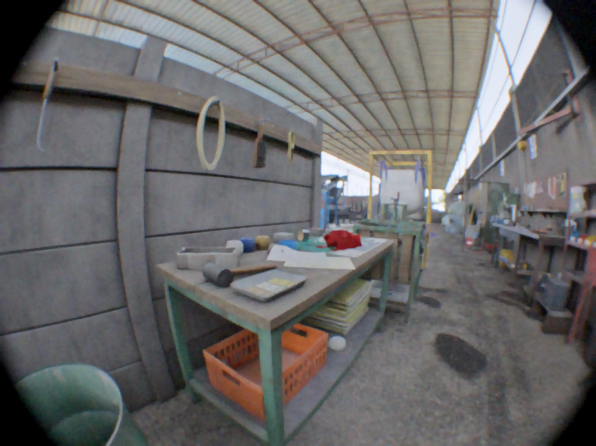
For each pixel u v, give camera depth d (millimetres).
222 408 760
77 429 300
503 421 605
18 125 315
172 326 870
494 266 3657
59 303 522
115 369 707
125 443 242
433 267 3827
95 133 610
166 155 920
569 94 1160
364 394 1081
